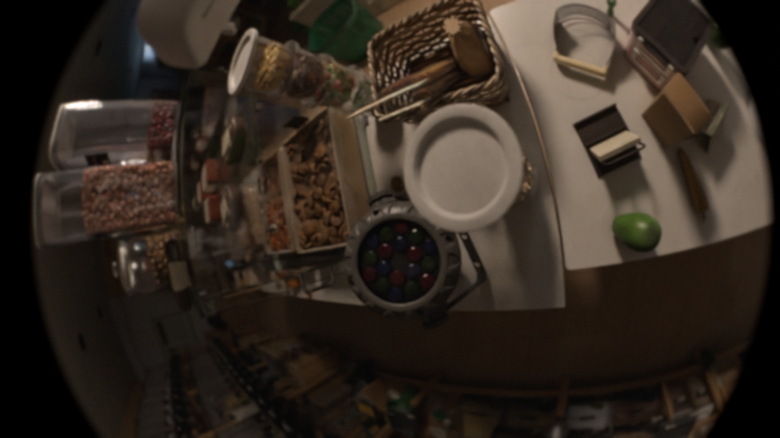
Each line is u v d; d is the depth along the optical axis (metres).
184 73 5.048
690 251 0.620
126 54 2.024
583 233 0.369
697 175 0.207
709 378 0.306
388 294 0.329
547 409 0.951
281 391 1.804
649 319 0.770
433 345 1.607
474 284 0.475
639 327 0.806
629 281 0.854
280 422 1.095
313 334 2.593
